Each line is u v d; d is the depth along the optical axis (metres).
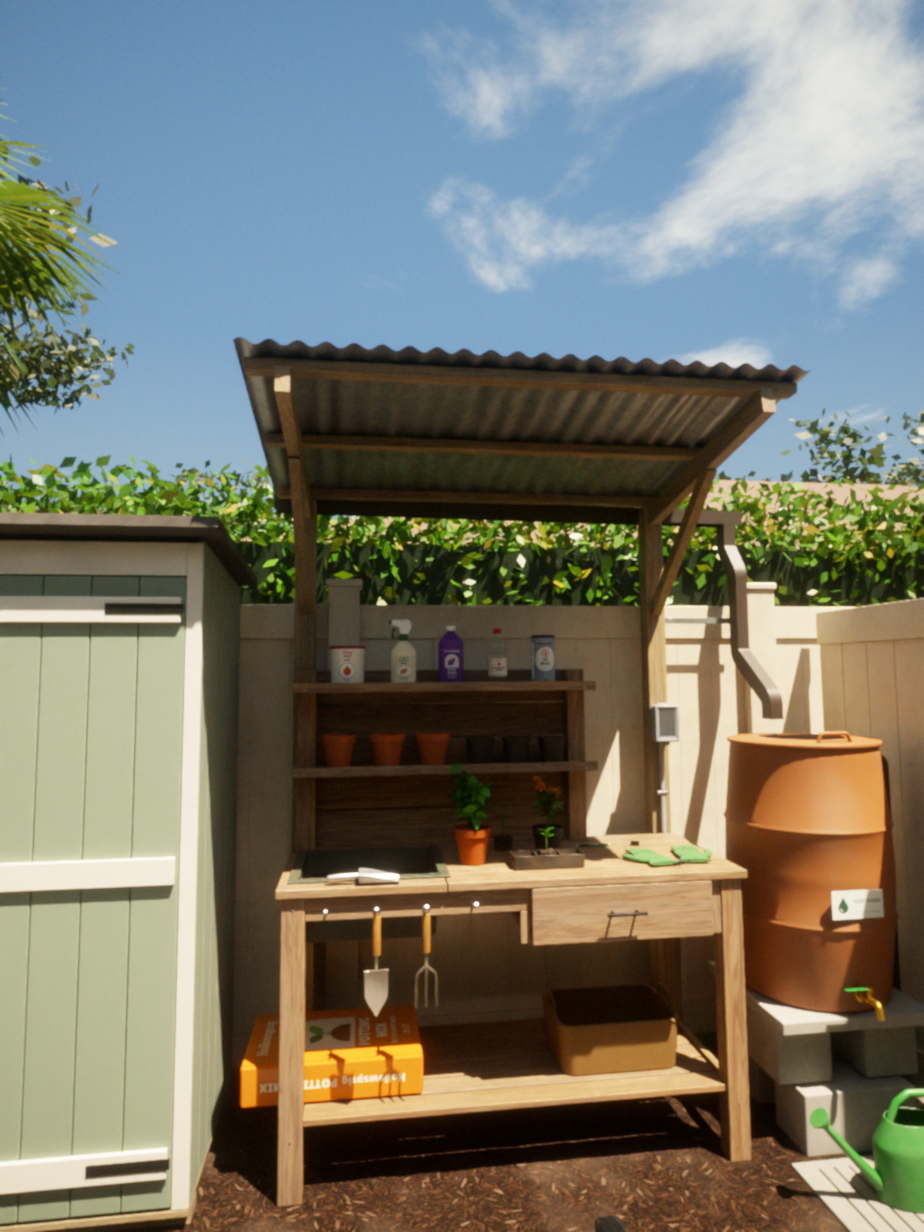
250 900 3.004
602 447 2.741
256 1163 2.432
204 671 2.329
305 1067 2.368
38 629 2.214
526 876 2.442
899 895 2.857
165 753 2.231
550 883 2.410
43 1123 2.103
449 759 2.992
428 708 2.998
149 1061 2.153
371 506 3.149
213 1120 2.507
